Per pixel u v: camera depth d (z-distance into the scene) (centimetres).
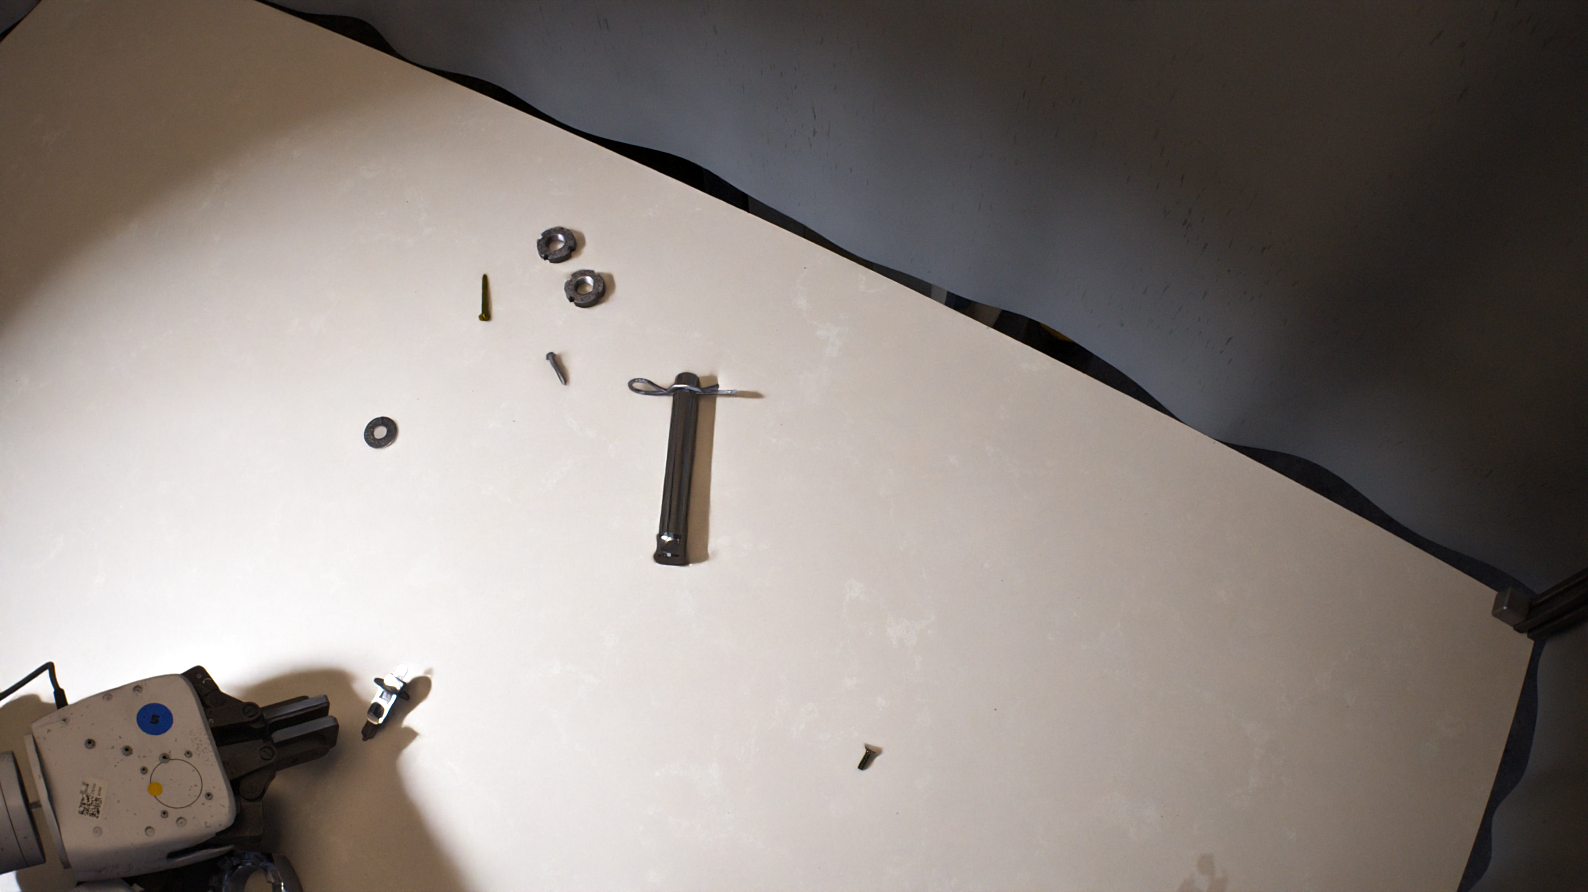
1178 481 66.7
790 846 57.9
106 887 48.5
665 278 73.9
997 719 60.7
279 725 56.2
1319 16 40.0
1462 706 59.6
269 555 65.7
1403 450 60.0
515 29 72.7
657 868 57.5
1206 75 46.8
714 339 71.7
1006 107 55.3
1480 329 49.0
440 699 61.7
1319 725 59.7
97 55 87.1
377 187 78.2
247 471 68.3
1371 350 54.7
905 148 62.1
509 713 61.3
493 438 69.0
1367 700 60.2
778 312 72.5
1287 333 55.7
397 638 63.3
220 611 64.1
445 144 79.8
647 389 70.2
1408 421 58.0
